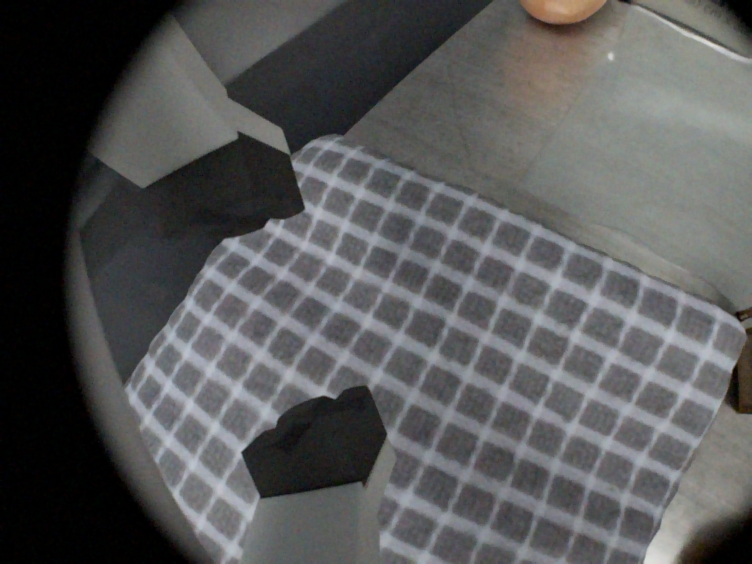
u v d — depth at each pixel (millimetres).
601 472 88
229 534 74
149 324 223
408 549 78
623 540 80
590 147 204
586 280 91
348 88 276
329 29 226
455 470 85
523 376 93
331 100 267
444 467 85
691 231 181
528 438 90
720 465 136
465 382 93
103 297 180
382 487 51
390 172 106
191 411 87
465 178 197
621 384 89
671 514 130
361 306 99
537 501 84
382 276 101
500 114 215
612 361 89
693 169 197
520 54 238
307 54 223
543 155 202
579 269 92
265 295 99
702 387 83
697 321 84
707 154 202
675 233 180
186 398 88
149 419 86
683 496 132
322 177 109
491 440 89
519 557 78
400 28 285
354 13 235
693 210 186
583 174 196
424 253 101
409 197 103
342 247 106
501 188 193
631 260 175
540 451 90
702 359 83
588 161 200
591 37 247
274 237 109
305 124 258
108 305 186
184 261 226
